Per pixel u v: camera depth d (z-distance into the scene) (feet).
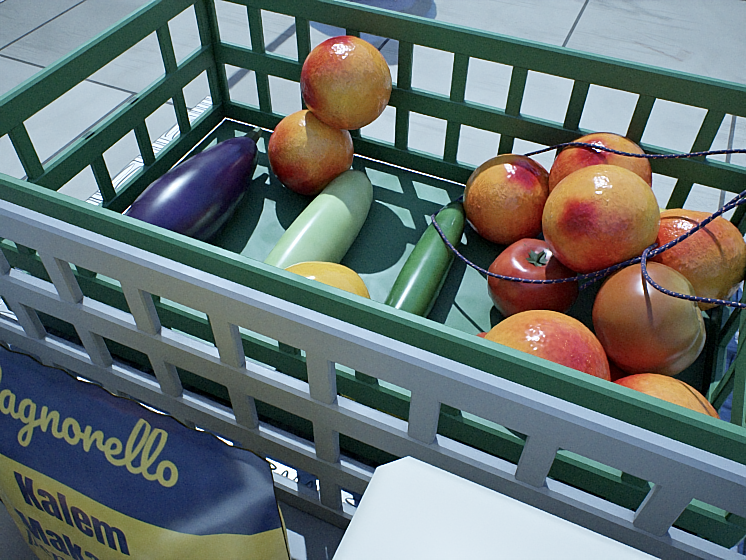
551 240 1.478
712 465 0.741
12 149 3.246
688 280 1.395
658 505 0.827
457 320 1.681
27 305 1.210
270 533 0.727
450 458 0.954
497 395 0.807
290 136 1.835
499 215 1.725
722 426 0.925
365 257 1.831
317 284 1.098
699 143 1.659
